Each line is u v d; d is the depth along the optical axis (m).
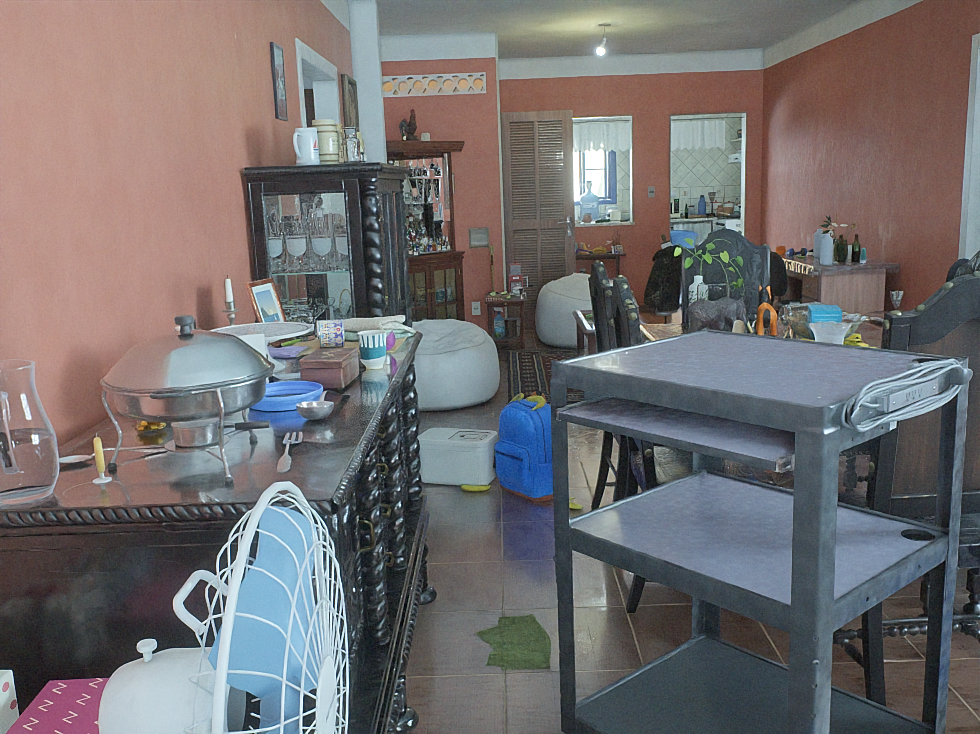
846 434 1.710
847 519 2.093
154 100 2.673
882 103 6.805
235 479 1.611
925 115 6.135
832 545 1.622
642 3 6.946
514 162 8.870
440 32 7.897
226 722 0.856
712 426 1.820
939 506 2.005
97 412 2.223
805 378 1.802
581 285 8.438
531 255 9.043
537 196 8.924
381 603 2.208
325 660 0.882
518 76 9.776
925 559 1.889
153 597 1.538
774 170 9.499
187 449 1.666
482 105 8.085
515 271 9.075
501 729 2.492
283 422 1.997
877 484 2.369
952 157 5.793
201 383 1.556
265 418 2.039
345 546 1.958
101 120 2.306
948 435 1.965
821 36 8.004
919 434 2.354
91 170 2.239
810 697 1.662
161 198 2.700
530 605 3.216
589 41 8.742
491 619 3.124
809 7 7.393
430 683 2.736
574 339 7.997
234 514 1.487
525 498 4.308
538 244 9.017
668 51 9.654
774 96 9.407
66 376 2.072
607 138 9.974
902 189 6.523
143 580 1.532
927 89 6.093
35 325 1.942
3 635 1.553
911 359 1.932
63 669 1.565
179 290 2.823
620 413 1.950
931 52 6.019
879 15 6.797
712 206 12.983
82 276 2.169
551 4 6.844
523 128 8.810
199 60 3.098
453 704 2.621
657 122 9.866
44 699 1.399
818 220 8.252
